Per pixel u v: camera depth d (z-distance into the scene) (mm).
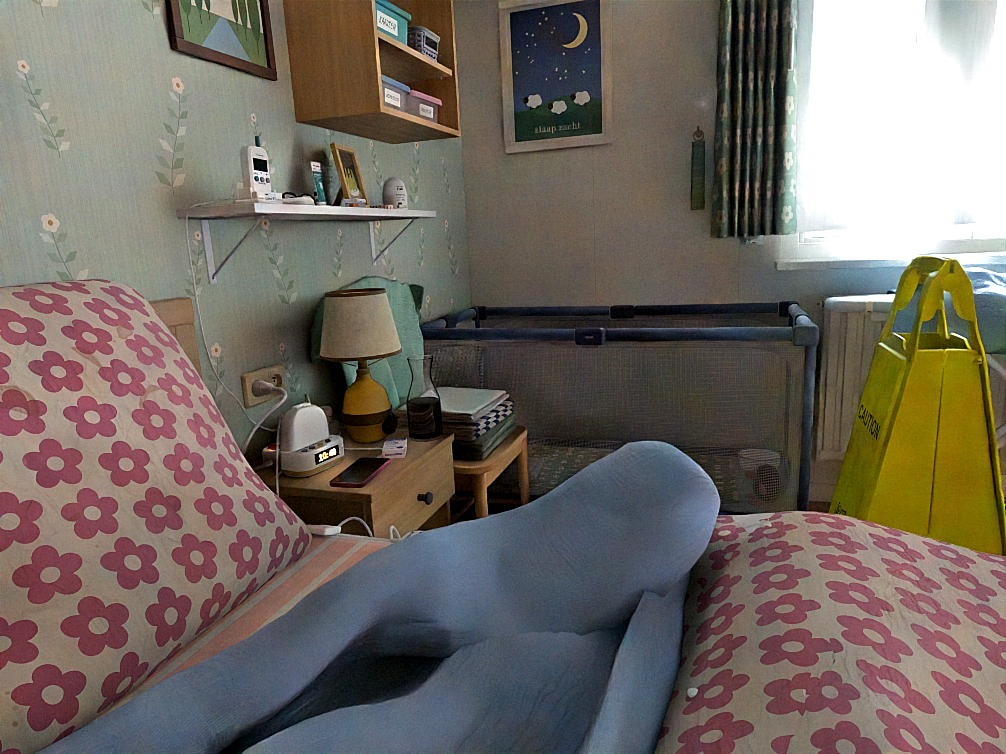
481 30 2524
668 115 2374
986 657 637
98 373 863
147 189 1238
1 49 987
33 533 711
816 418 2433
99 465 799
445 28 1957
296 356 1673
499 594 736
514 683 649
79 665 670
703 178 2336
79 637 685
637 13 2335
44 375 807
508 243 2672
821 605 661
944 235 2190
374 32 1534
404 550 710
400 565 683
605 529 778
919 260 1274
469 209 2695
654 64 2353
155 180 1254
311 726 552
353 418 1572
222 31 1396
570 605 731
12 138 1005
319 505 1329
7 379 769
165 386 941
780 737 499
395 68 1860
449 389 1991
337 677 712
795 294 2365
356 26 1544
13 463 728
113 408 851
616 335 1941
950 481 1181
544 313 2633
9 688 625
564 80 2455
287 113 1618
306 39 1592
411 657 742
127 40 1190
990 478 1154
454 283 2611
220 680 584
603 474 833
